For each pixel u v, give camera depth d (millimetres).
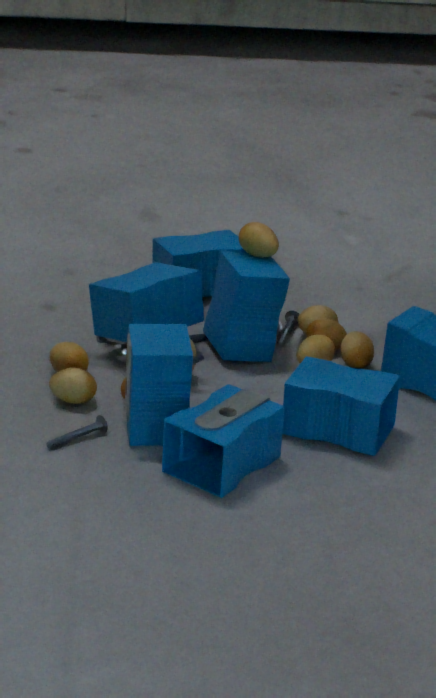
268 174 2664
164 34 3373
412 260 2378
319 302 2226
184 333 1849
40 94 2965
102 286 1994
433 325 1999
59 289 2211
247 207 2526
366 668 1504
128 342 1820
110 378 1988
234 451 1744
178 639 1526
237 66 3200
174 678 1473
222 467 1737
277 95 3048
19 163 2638
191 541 1676
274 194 2584
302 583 1621
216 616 1562
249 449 1785
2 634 1516
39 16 3169
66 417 1894
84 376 1904
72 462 1803
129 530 1687
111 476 1782
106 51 3237
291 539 1691
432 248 2424
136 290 1964
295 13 3202
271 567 1643
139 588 1596
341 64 3258
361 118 2957
